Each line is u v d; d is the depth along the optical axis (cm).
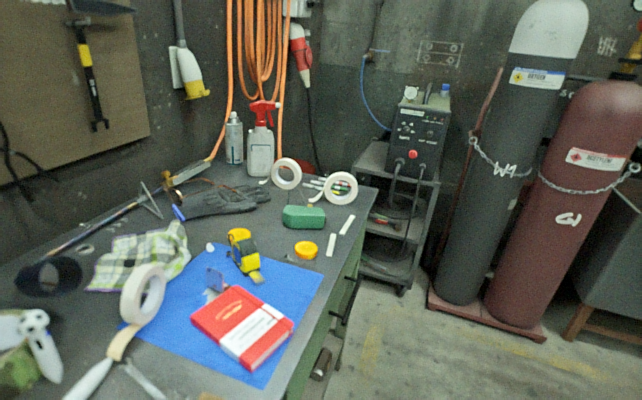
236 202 89.3
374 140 207.3
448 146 197.4
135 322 51.6
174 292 61.7
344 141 218.6
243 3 118.7
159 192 95.1
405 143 152.3
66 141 68.8
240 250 65.1
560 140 136.4
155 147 95.3
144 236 74.9
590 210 137.5
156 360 49.6
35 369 45.0
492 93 161.1
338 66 200.0
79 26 66.0
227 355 51.1
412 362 153.7
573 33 119.2
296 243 78.4
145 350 50.9
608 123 122.3
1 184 59.7
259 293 63.1
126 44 76.6
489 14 164.6
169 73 93.9
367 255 203.1
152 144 94.0
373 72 194.5
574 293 205.0
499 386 146.4
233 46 118.8
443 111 141.3
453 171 202.4
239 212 88.1
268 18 127.2
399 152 155.0
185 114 103.6
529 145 138.9
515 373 152.7
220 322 54.3
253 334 52.7
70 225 76.3
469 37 171.3
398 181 217.3
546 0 121.7
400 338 165.1
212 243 75.9
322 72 204.8
